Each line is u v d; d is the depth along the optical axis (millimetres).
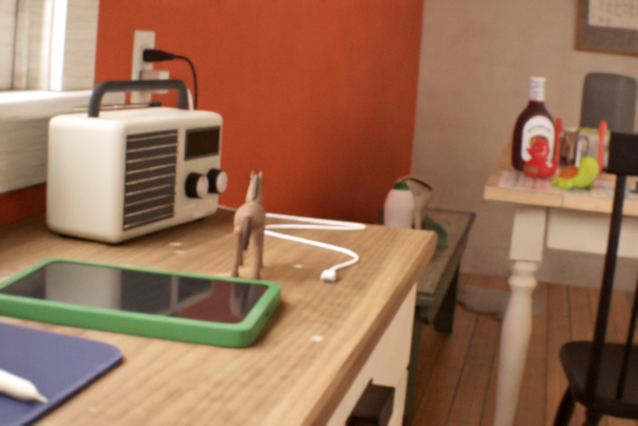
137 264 929
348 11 2799
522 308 2121
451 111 4475
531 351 3357
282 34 2138
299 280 916
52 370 603
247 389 616
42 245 975
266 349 701
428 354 3260
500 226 4498
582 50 4269
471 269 4545
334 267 961
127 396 584
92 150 977
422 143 4530
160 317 706
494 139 4445
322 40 2519
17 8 1121
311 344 721
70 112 1103
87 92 1153
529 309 2128
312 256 1025
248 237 871
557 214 2087
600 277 4400
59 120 992
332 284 910
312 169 2570
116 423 540
